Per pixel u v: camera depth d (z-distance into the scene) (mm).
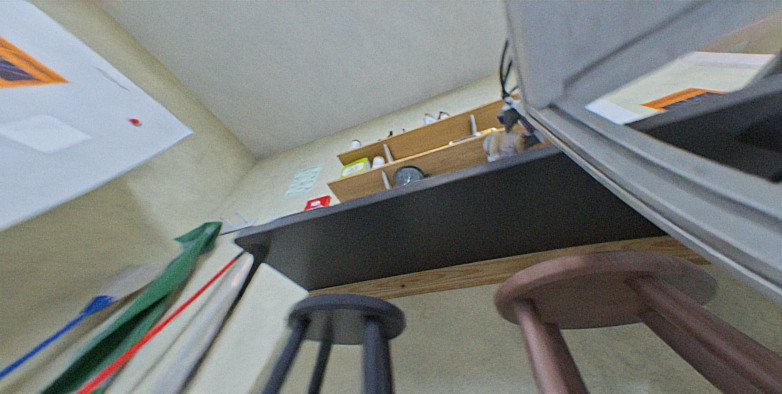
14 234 1274
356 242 698
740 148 474
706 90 1040
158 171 1769
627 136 251
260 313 1017
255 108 2262
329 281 889
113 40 1817
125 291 1388
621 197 249
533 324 364
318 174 1830
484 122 1319
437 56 1940
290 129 2413
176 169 1874
